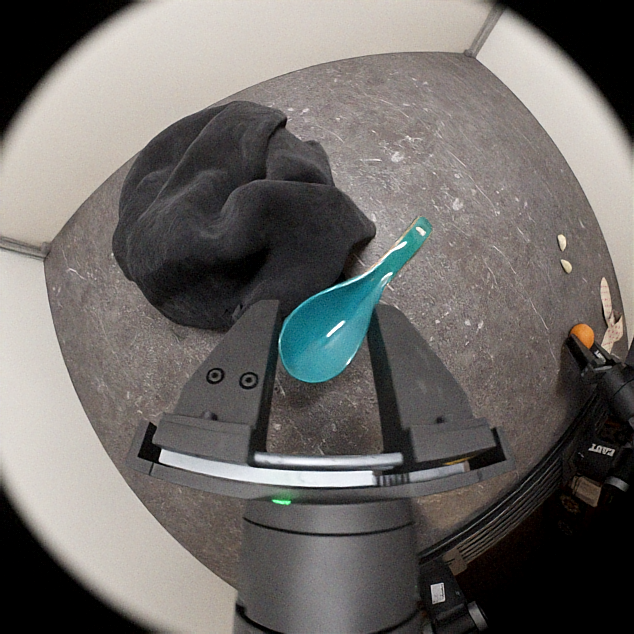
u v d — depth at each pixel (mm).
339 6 158
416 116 273
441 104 275
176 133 160
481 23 176
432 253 264
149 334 258
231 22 142
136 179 158
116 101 162
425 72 279
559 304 264
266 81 274
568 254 268
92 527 137
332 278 174
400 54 281
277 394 257
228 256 151
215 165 164
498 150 273
